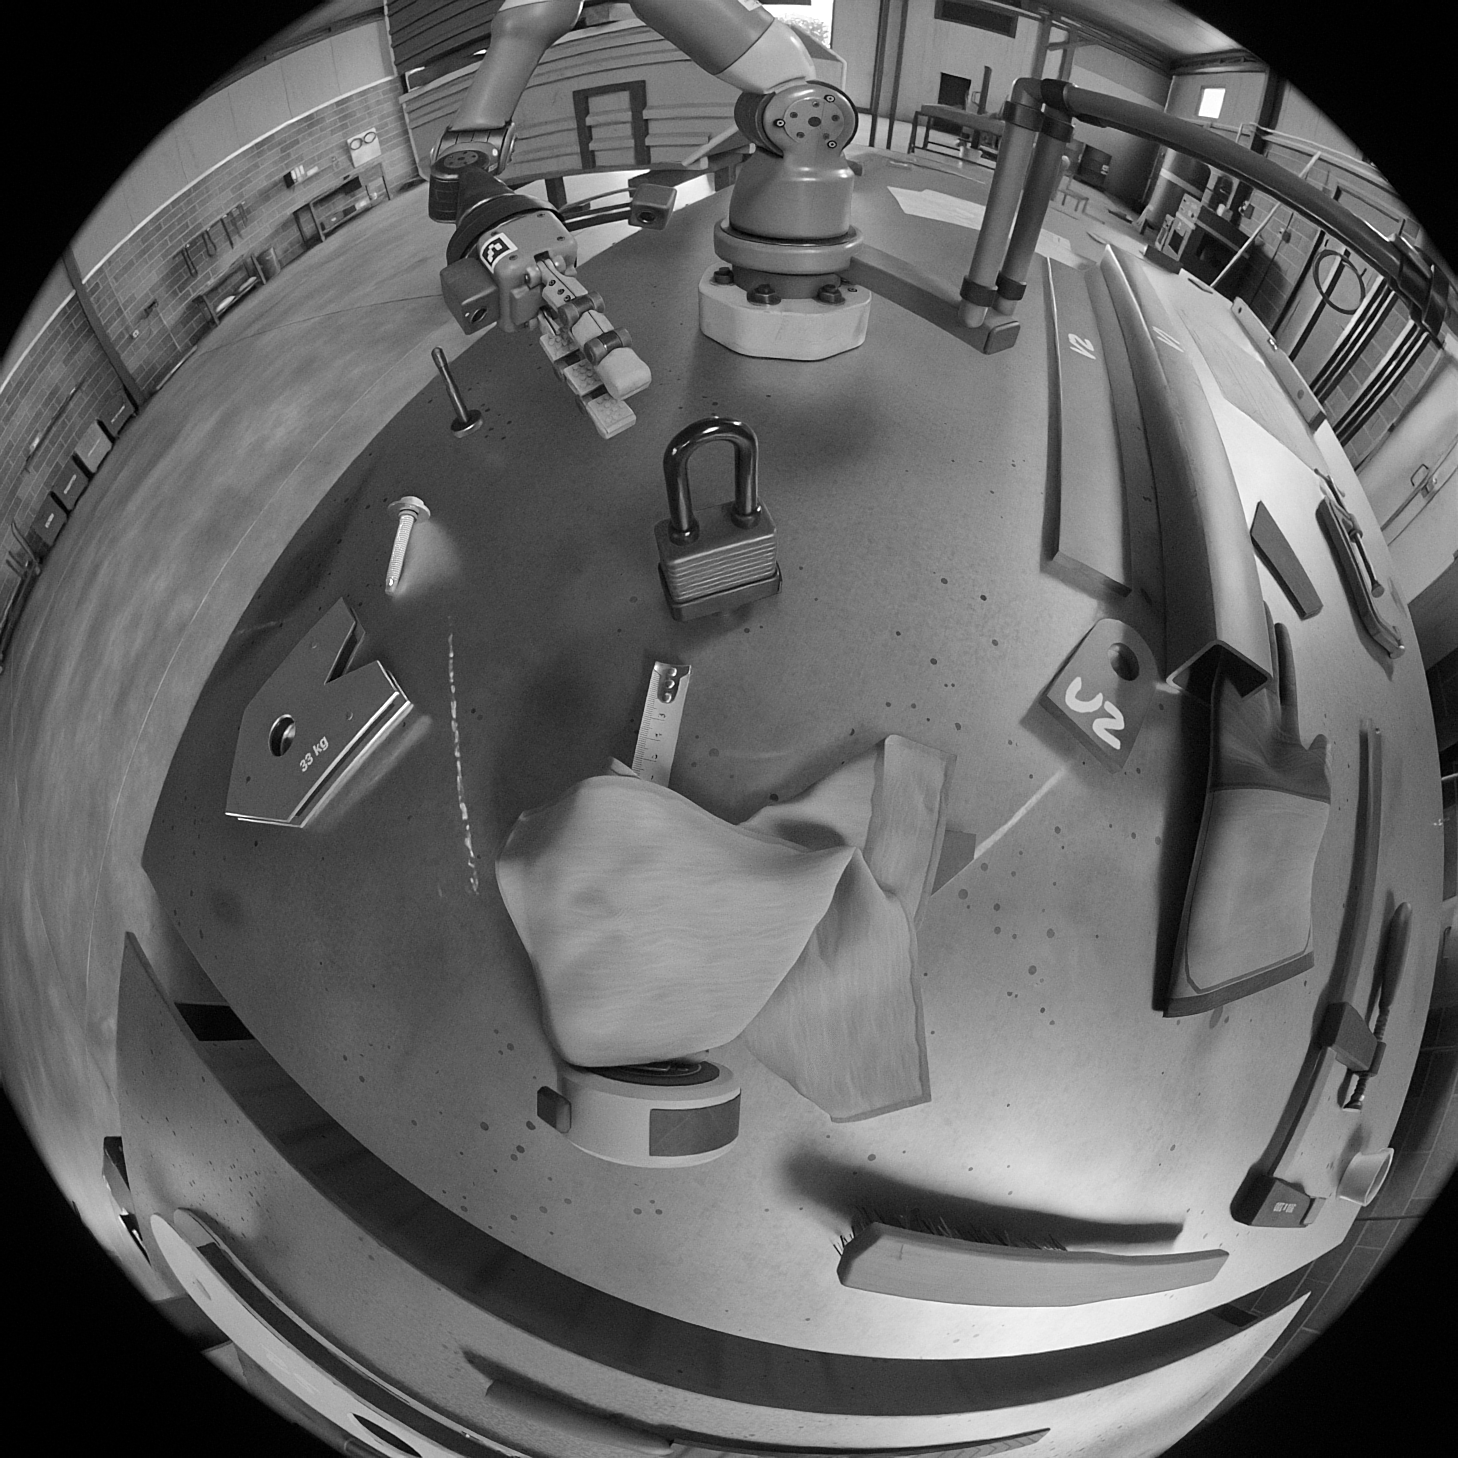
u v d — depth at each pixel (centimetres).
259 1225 13.1
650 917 17.9
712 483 32.9
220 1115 16.5
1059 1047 21.3
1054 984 22.6
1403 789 25.4
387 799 25.5
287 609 30.1
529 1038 21.6
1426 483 66.5
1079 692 27.0
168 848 23.1
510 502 32.6
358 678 26.3
